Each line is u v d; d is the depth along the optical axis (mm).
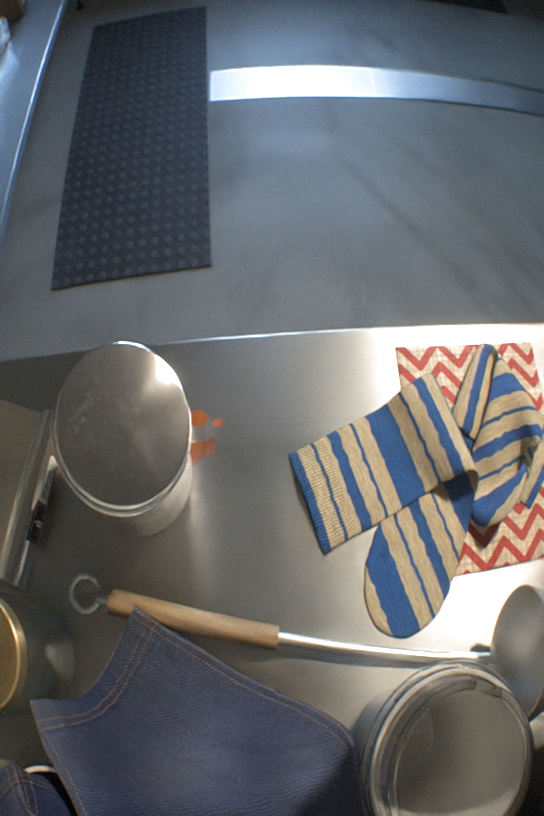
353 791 284
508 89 1778
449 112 1714
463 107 1728
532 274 1509
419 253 1518
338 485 423
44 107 1728
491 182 1617
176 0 1922
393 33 1855
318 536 413
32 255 1518
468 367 450
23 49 1571
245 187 1584
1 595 394
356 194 1580
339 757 296
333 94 1719
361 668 383
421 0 1952
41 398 447
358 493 422
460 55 1831
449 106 1725
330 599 399
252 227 1538
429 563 403
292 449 435
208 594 400
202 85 1728
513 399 422
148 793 299
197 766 321
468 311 1462
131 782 307
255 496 423
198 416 443
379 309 1459
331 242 1524
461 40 1867
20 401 446
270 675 382
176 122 1669
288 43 1813
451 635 389
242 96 1711
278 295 1469
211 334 1432
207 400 447
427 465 419
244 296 1467
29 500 394
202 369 456
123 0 1940
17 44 1585
